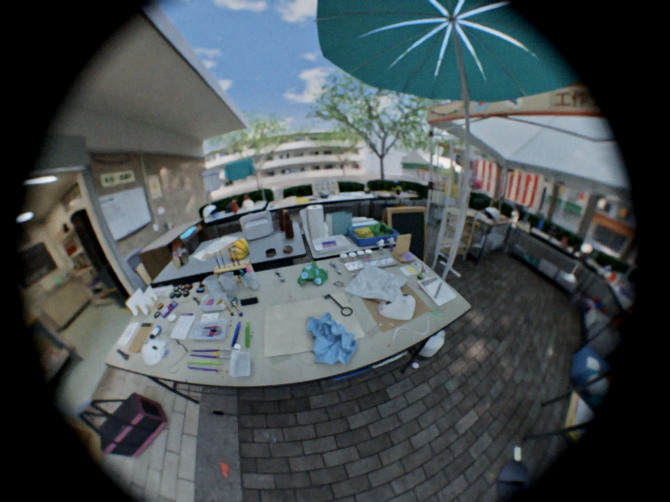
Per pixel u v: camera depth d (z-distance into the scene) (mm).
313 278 709
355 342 435
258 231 1085
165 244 994
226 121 2389
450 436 352
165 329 427
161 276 732
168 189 1943
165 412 398
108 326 769
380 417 600
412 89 663
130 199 1032
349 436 517
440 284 610
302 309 581
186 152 2347
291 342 456
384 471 292
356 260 856
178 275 739
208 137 2905
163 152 1553
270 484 231
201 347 400
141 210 1287
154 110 783
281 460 373
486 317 1018
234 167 2126
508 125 736
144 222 1374
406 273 723
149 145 1165
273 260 843
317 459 394
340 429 562
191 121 1676
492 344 765
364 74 579
